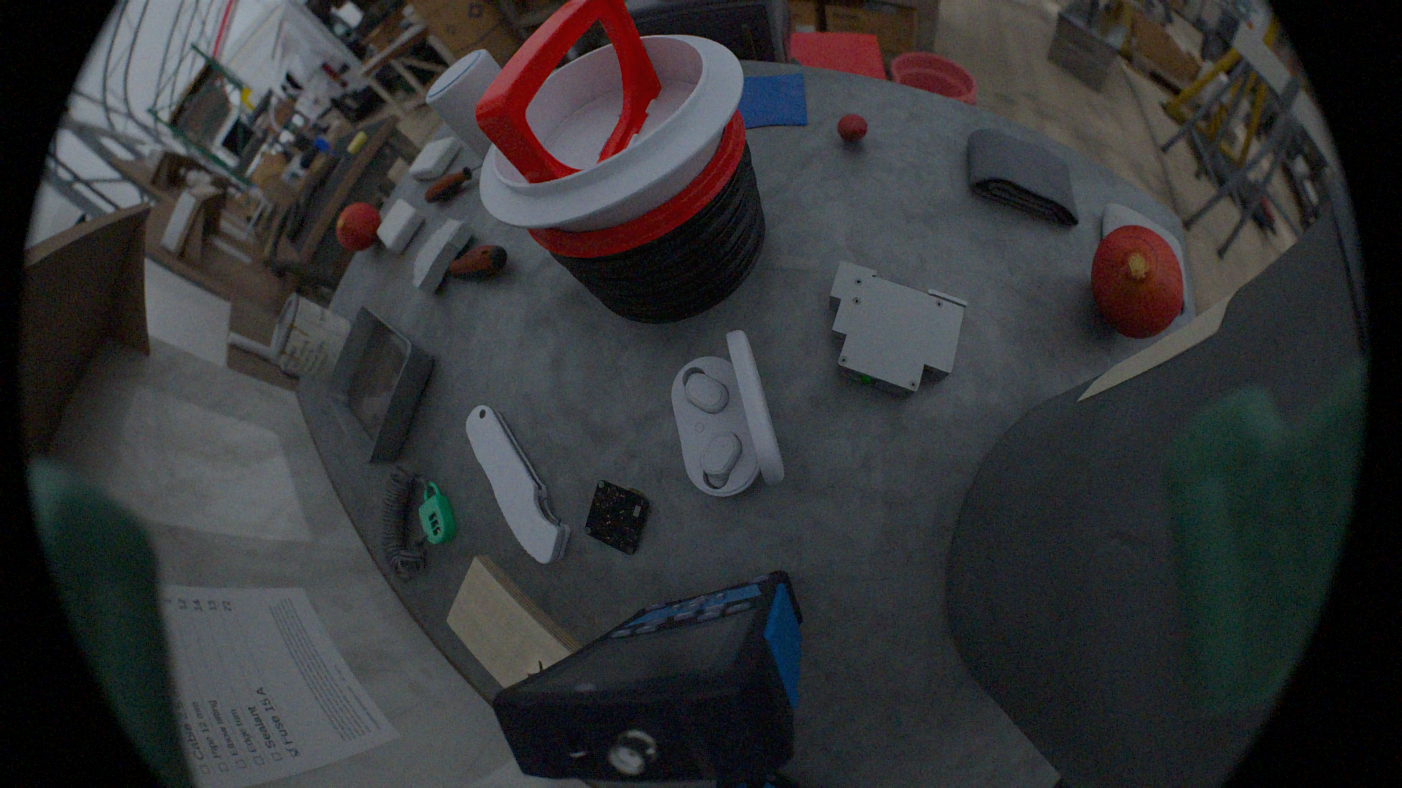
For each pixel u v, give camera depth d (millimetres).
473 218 356
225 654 62
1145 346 145
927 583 161
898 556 171
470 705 185
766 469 157
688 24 353
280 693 78
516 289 299
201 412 191
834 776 132
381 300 376
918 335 185
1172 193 756
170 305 533
